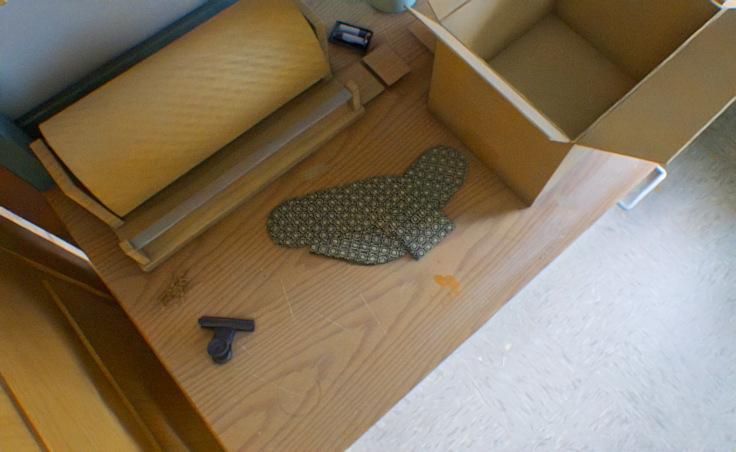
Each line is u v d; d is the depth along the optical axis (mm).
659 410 1597
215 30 712
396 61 902
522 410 1588
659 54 835
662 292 1718
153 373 1038
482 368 1626
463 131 837
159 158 696
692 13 748
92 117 663
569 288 1716
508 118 712
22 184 895
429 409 1583
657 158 551
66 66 807
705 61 640
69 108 682
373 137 866
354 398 731
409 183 831
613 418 1586
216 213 799
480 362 1632
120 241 798
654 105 621
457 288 786
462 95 767
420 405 1586
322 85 878
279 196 828
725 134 1919
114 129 663
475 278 792
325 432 716
